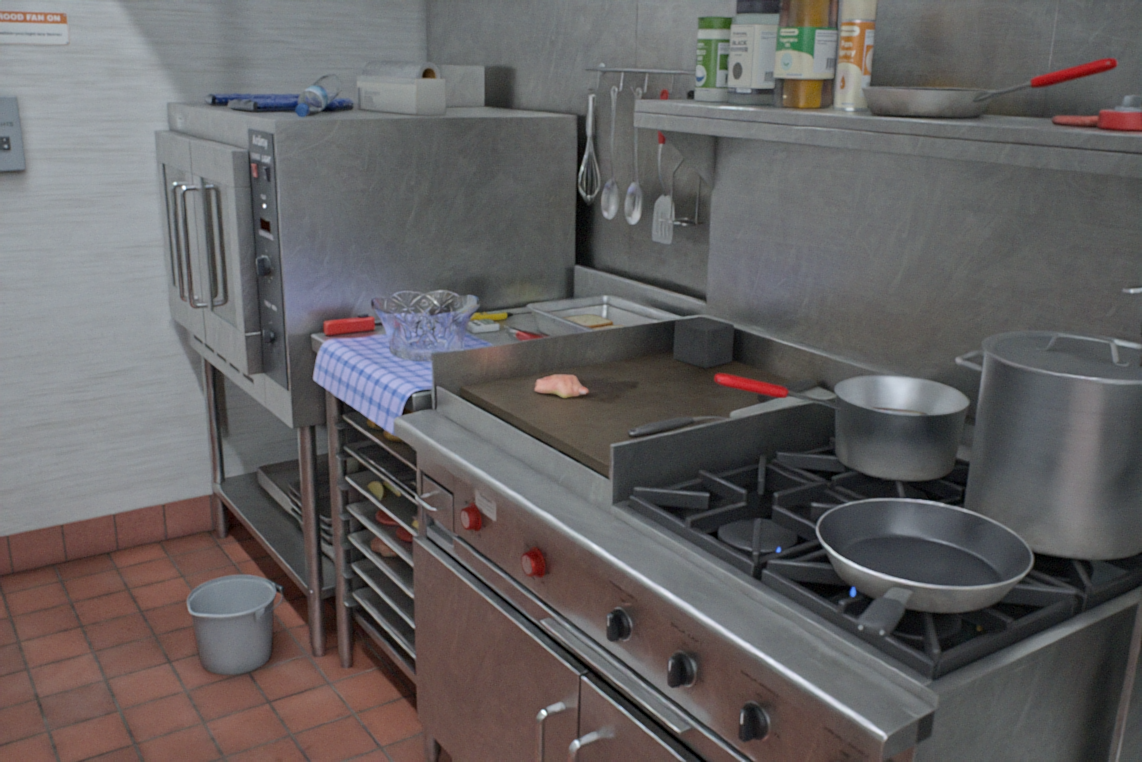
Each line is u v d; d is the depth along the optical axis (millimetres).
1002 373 1438
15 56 2959
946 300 1925
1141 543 1433
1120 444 1371
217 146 2671
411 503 2556
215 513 3526
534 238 2890
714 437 1740
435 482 2099
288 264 2527
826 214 2132
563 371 2272
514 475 1809
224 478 3508
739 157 2314
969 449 1919
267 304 2648
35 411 3216
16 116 2948
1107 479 1384
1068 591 1339
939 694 1170
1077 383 1361
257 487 3465
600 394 2119
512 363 2210
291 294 2549
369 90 2885
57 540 3340
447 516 2066
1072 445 1382
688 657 1478
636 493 1638
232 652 2753
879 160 2004
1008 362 1418
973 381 1902
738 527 1636
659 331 2410
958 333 1914
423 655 2224
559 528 1627
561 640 1711
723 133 2018
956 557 1415
